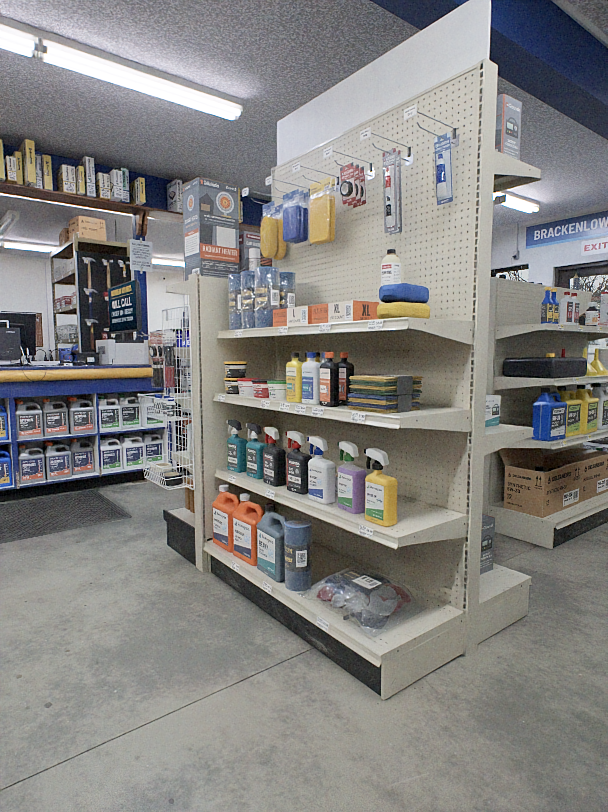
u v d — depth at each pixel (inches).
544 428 113.13
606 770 53.26
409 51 75.59
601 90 107.64
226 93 129.18
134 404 171.72
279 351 106.06
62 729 59.25
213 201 103.65
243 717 61.13
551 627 80.92
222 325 99.67
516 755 55.27
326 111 90.91
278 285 88.21
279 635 78.82
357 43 108.40
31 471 151.90
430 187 73.07
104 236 232.66
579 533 120.82
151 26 102.58
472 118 67.05
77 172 164.77
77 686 66.89
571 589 93.84
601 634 78.88
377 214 81.53
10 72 119.27
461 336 67.41
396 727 59.44
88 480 164.35
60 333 250.83
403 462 80.60
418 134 74.13
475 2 66.65
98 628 80.95
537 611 85.91
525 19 88.70
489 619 77.36
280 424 107.27
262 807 49.03
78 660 72.54
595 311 127.01
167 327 409.16
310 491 78.64
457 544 73.41
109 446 166.27
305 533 78.75
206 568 101.80
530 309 128.53
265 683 67.40
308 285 96.73
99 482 166.53
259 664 71.51
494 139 67.37
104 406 163.68
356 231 85.56
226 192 105.34
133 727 59.54
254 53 111.93
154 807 49.06
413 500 78.55
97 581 97.60
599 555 109.46
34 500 150.45
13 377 143.77
